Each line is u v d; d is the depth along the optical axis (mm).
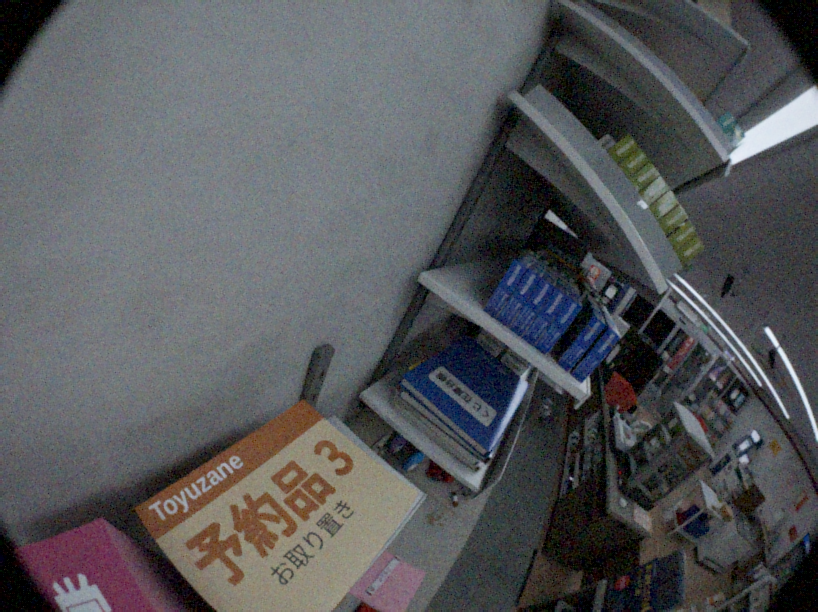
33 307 57
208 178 132
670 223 267
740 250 981
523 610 1194
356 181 239
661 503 2616
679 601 346
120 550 55
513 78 313
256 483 174
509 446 552
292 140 163
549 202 1271
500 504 2080
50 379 76
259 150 148
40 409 67
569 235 1338
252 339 249
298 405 253
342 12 113
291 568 132
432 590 771
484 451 467
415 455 1202
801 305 514
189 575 90
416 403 529
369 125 205
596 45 249
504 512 2016
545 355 385
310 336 332
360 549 165
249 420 320
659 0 129
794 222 324
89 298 95
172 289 150
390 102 203
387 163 254
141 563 69
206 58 81
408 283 477
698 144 210
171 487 132
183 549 102
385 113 208
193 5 51
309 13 100
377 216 297
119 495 156
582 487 1973
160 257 131
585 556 1518
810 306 412
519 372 772
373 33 141
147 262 125
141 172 93
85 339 100
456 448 508
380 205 289
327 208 232
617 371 2932
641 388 2784
